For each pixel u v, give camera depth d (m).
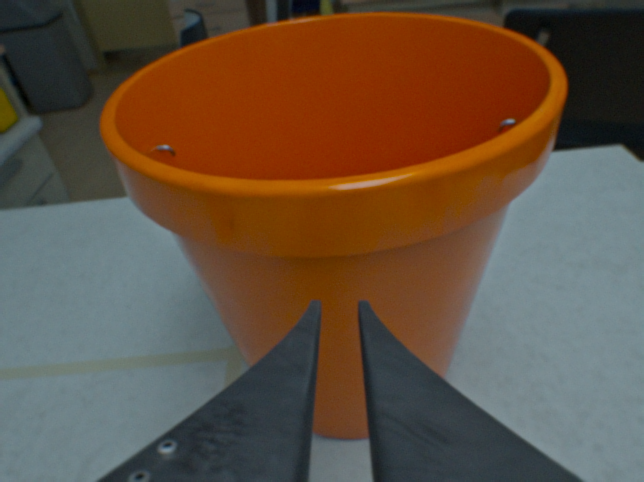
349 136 0.412
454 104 0.345
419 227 0.179
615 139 1.506
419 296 0.233
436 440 0.079
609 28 1.183
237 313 0.262
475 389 0.392
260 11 3.748
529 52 0.262
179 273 0.548
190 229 0.194
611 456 0.338
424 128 0.376
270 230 0.177
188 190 0.178
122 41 3.880
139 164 0.191
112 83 3.829
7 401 0.426
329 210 0.168
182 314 0.494
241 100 0.369
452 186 0.172
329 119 0.404
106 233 0.628
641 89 1.293
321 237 0.177
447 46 0.331
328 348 0.256
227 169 0.379
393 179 0.164
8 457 0.381
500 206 0.195
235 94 0.364
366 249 0.181
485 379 0.399
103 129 0.225
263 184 0.169
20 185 1.290
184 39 0.918
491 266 0.508
